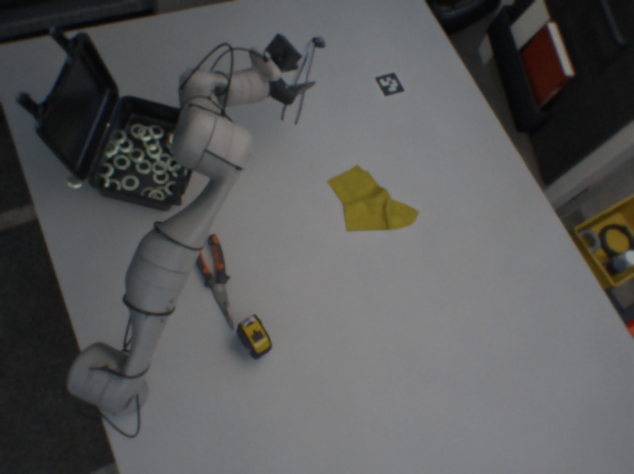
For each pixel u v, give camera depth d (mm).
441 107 1610
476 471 1230
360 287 1342
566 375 1365
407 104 1589
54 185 1283
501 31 1942
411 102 1595
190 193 1345
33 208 2115
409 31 1700
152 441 1121
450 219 1469
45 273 2032
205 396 1174
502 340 1365
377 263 1376
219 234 1320
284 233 1356
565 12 1726
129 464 1096
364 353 1281
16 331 1936
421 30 1712
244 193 1375
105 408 856
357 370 1262
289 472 1151
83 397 854
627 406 1366
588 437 1314
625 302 2502
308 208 1395
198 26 1543
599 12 1587
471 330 1359
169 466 1110
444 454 1230
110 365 853
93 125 1273
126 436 1035
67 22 1784
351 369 1261
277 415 1189
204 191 838
